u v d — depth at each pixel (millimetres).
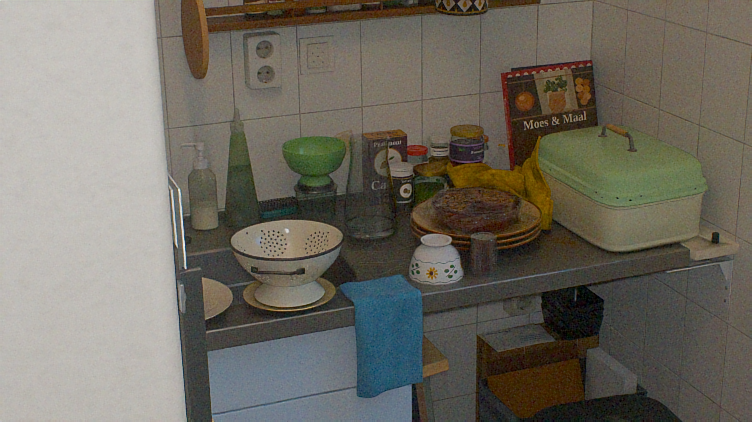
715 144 2496
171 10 2516
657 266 2426
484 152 2812
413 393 2396
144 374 682
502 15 2798
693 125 2560
